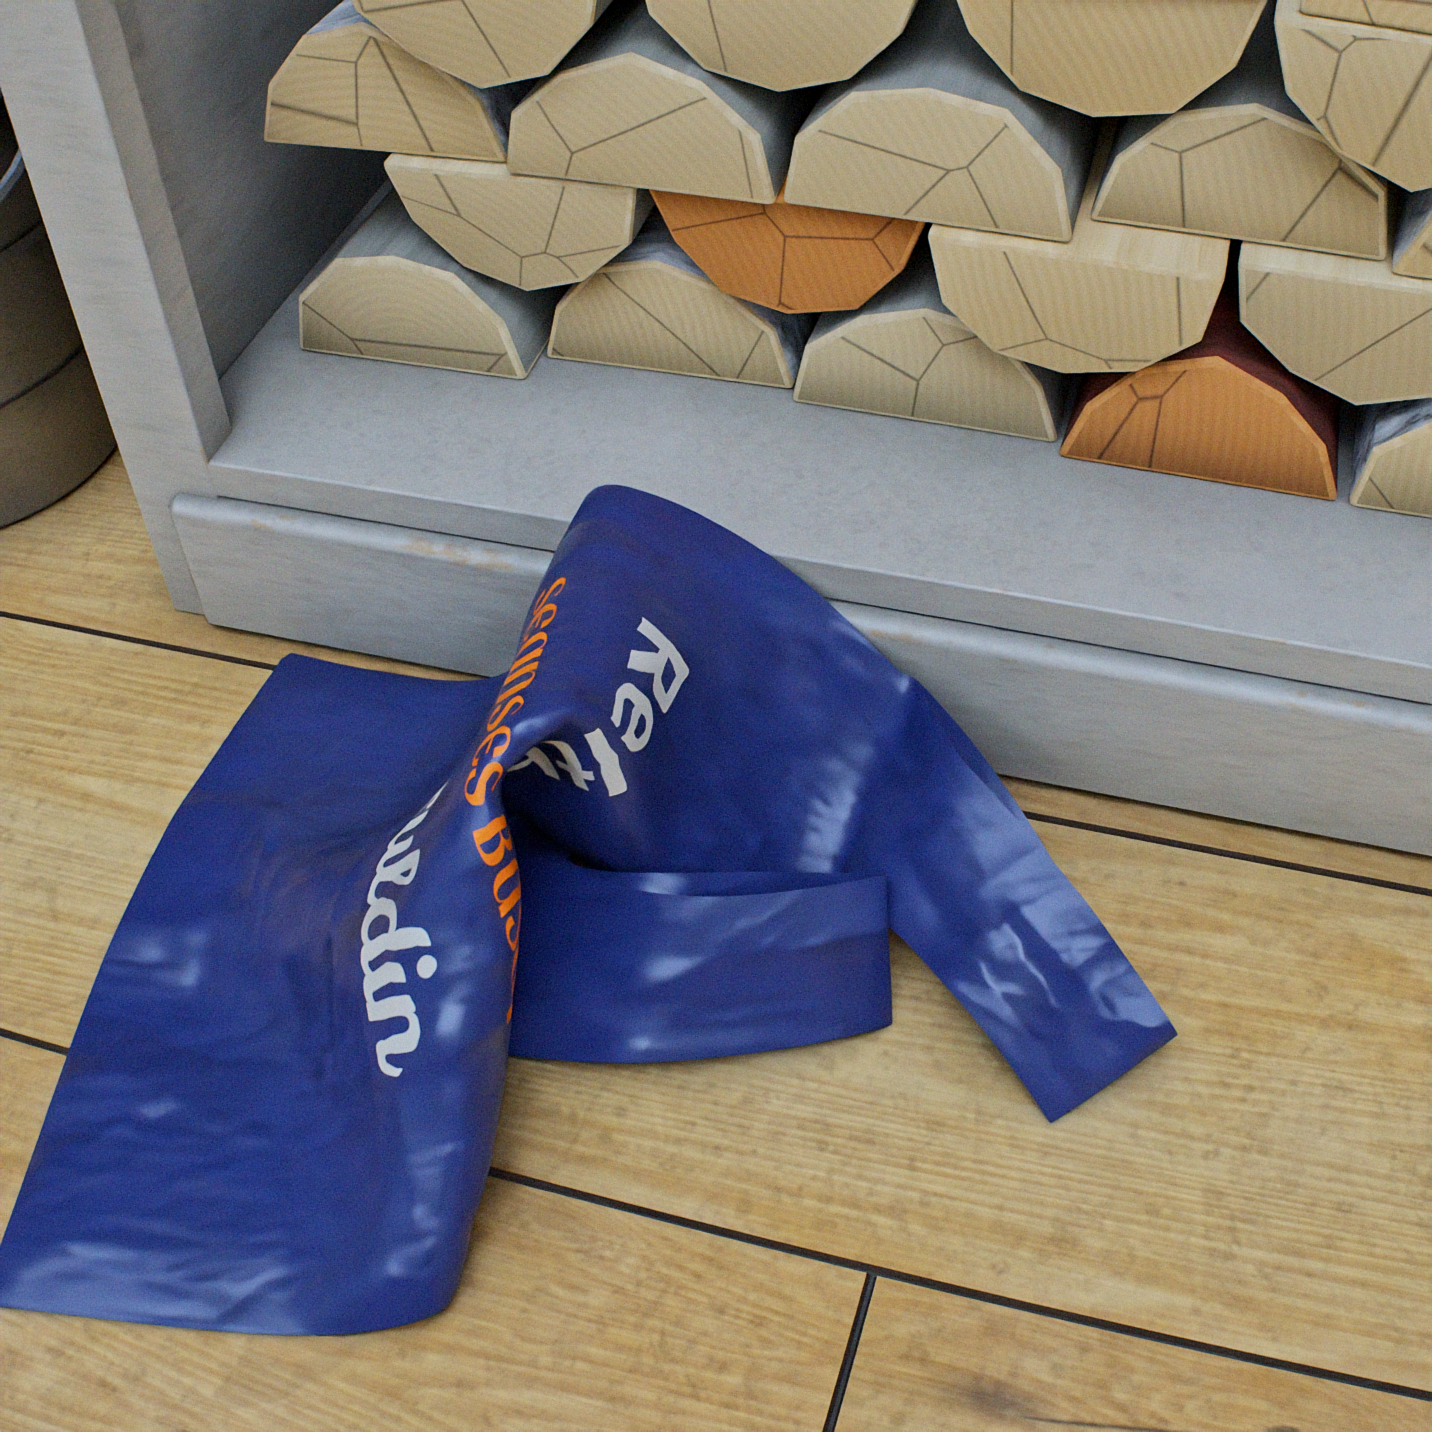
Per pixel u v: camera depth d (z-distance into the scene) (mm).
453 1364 518
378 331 710
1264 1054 578
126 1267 538
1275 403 611
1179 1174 550
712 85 594
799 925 577
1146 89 555
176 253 632
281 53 716
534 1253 542
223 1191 554
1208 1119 563
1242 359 615
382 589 691
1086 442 648
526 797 594
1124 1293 523
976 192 589
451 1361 518
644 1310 527
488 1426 504
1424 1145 551
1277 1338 510
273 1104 573
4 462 774
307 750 687
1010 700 632
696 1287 532
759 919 574
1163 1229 537
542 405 695
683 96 596
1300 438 618
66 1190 555
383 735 685
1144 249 590
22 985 621
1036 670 618
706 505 648
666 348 696
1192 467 641
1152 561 616
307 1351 522
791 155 632
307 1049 576
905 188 597
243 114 698
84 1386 515
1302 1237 532
